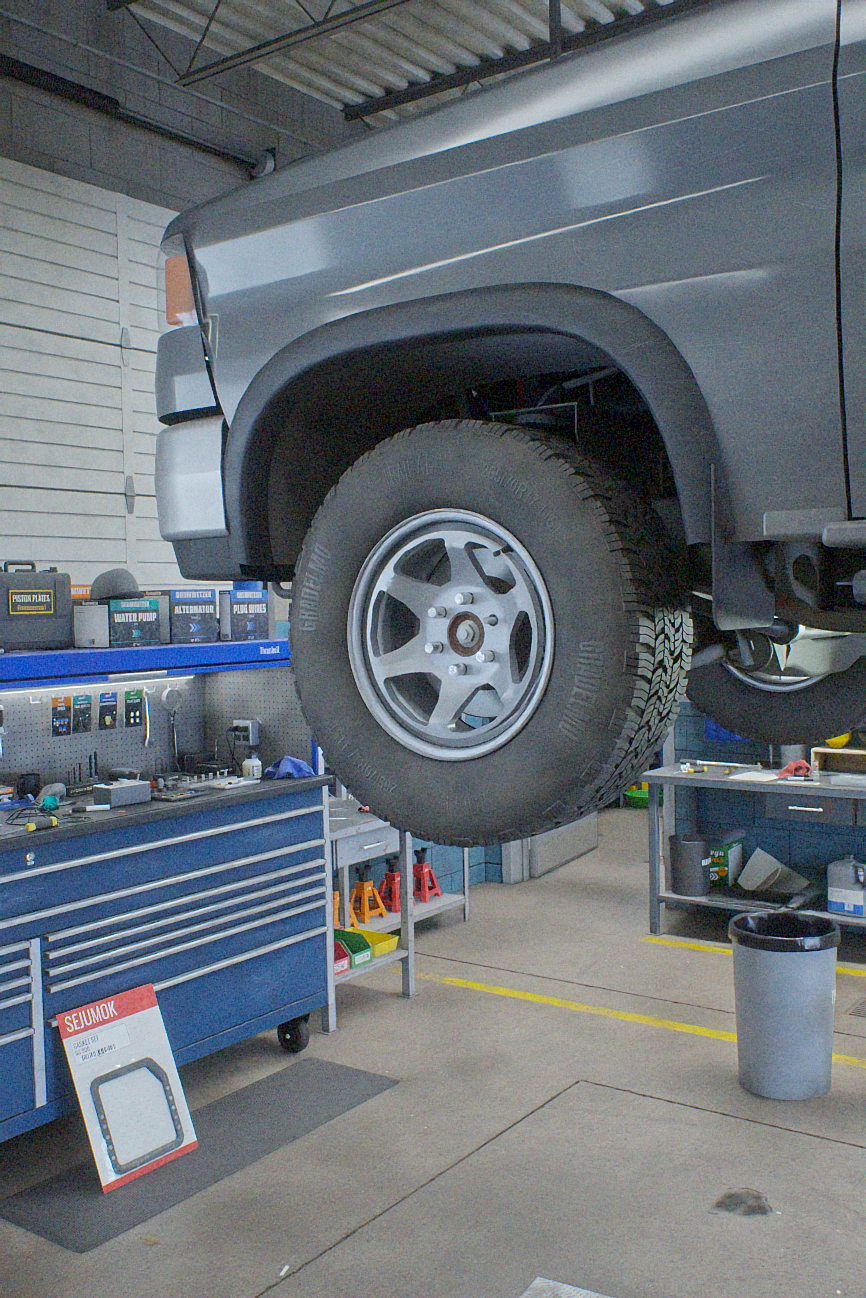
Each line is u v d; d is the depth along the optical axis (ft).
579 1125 13.984
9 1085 12.471
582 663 6.760
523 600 7.079
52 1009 12.895
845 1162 12.906
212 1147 13.547
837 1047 16.187
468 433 7.173
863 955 20.250
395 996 18.701
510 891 25.239
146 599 14.406
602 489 6.867
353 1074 15.575
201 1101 14.878
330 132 21.885
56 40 17.108
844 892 19.992
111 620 13.939
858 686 11.452
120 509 17.912
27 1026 12.655
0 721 14.724
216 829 14.681
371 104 21.809
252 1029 15.340
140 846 13.734
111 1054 13.159
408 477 7.399
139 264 18.169
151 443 18.374
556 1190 12.454
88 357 17.411
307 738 16.443
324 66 20.252
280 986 15.750
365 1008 18.177
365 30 19.249
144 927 13.779
